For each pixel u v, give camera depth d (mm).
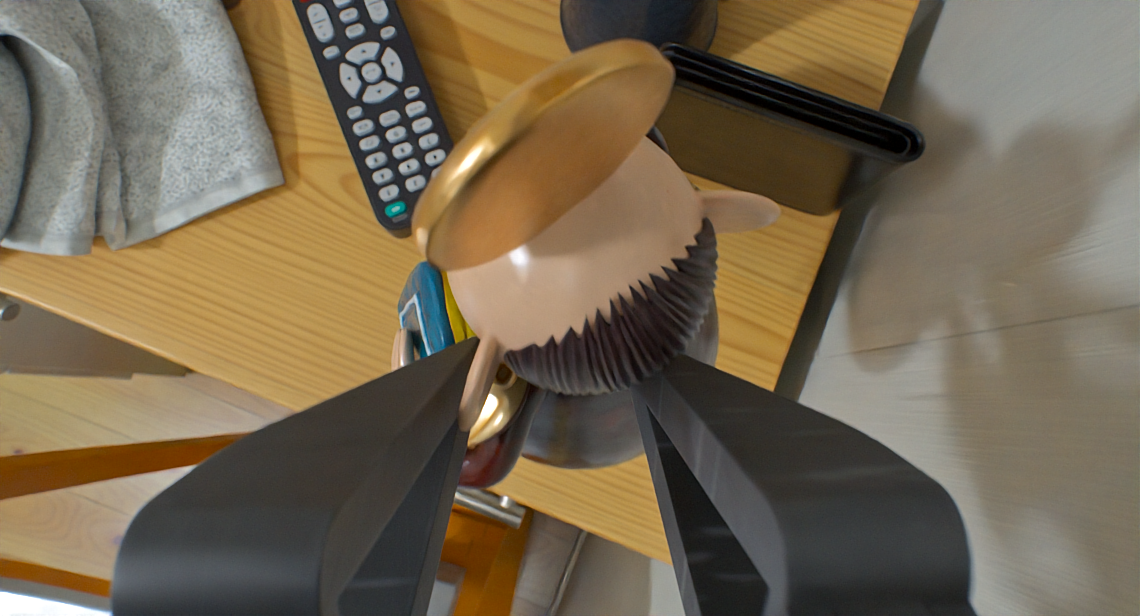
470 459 155
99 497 1143
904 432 261
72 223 329
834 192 339
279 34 375
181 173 350
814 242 376
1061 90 251
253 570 68
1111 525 156
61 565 1128
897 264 331
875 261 360
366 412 98
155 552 68
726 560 109
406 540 110
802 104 298
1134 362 168
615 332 96
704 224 104
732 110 294
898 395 277
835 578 71
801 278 373
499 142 62
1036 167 246
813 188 342
